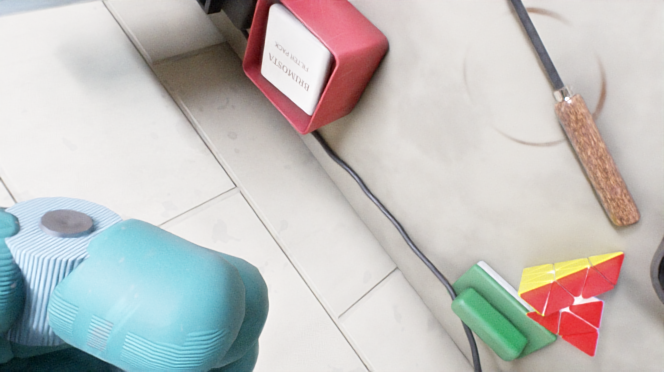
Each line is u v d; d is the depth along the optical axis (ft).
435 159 1.482
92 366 0.238
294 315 1.629
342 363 1.626
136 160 1.633
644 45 0.937
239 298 0.164
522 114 1.197
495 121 1.263
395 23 1.354
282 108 1.574
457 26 1.216
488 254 1.503
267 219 1.753
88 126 1.614
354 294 1.770
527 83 1.149
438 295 1.785
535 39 1.029
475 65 1.230
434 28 1.268
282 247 1.727
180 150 1.725
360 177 1.802
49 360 0.229
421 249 1.734
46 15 1.737
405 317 1.823
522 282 1.241
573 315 1.177
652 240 1.103
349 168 1.806
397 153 1.594
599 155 1.040
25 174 1.455
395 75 1.443
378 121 1.590
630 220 1.062
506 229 1.404
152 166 1.649
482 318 1.451
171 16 1.994
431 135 1.448
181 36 1.969
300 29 1.348
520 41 1.115
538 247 1.349
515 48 1.131
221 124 1.856
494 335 1.431
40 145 1.515
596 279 1.162
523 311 1.432
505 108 1.224
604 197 1.074
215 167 1.757
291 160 1.925
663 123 0.975
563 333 1.215
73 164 1.533
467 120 1.327
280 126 1.981
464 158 1.396
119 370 0.250
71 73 1.675
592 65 1.024
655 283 0.831
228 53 2.039
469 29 1.195
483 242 1.495
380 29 1.404
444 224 1.586
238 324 0.164
